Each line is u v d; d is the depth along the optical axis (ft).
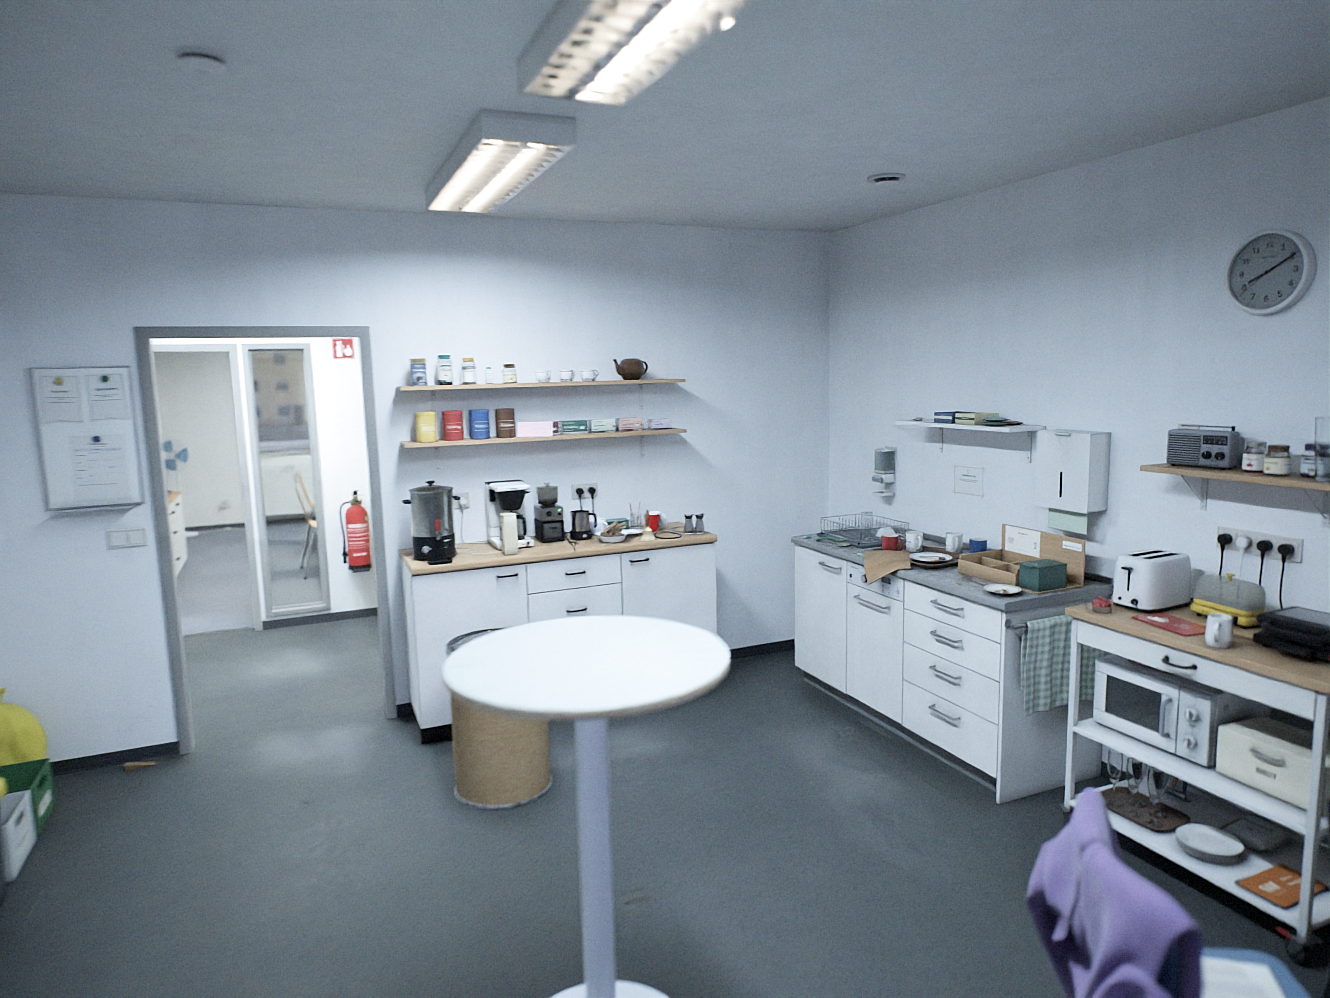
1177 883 9.766
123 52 7.051
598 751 7.062
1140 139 10.630
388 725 14.732
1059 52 7.567
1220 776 9.289
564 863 10.459
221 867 10.550
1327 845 9.444
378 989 8.382
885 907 9.460
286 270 13.604
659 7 5.761
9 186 11.678
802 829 11.098
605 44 6.386
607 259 15.648
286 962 8.802
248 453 19.981
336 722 14.914
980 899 9.561
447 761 13.302
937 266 14.631
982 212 13.609
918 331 15.195
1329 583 9.411
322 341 20.324
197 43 6.901
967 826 11.075
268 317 13.582
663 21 6.035
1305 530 9.594
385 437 14.489
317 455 20.537
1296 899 8.641
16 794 11.066
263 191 12.366
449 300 14.639
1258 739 8.928
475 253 14.717
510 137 8.889
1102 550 12.048
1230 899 9.455
